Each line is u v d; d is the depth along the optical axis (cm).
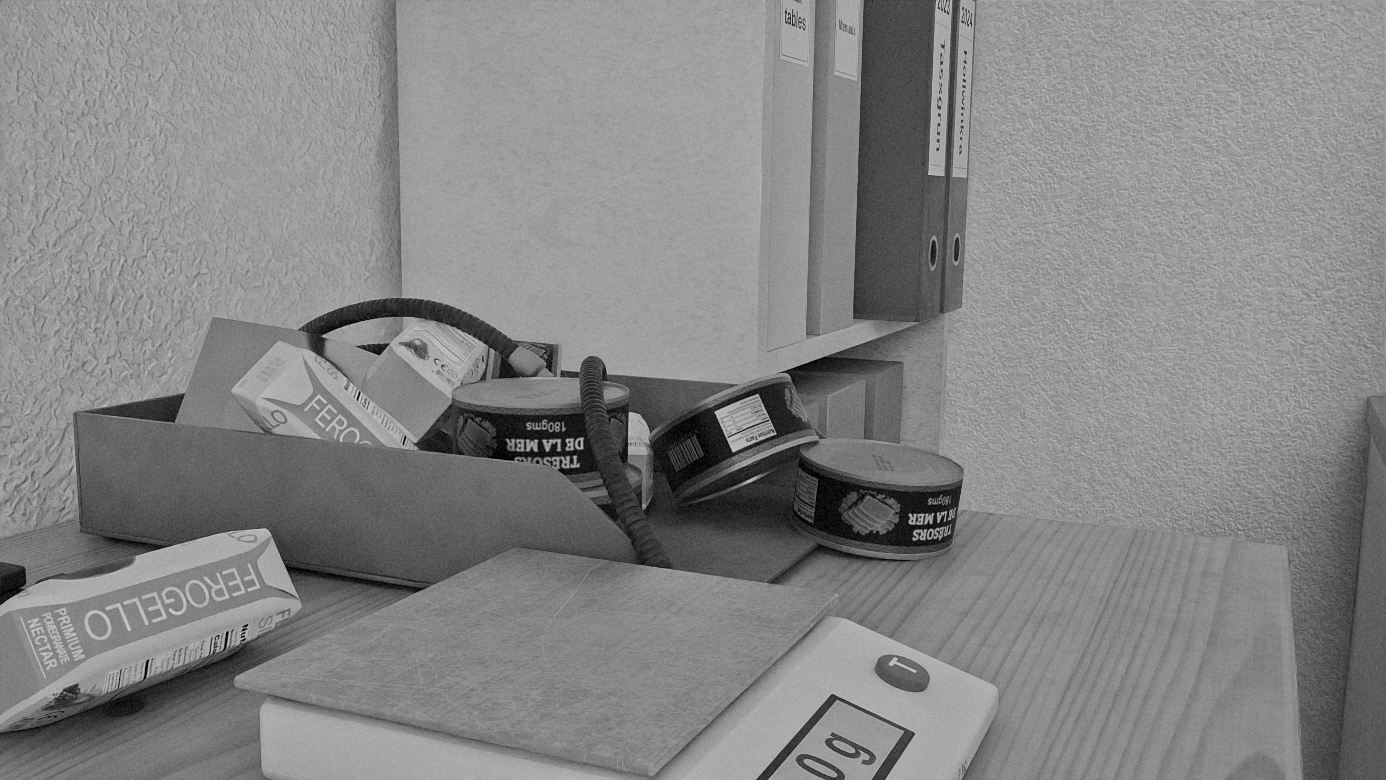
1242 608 56.7
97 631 41.4
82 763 39.9
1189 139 125.5
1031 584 59.8
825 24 95.7
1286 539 126.9
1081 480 134.2
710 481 66.0
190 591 44.7
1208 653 51.0
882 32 108.5
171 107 75.8
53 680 40.0
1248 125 123.2
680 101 83.2
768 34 80.9
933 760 37.4
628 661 39.0
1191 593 58.8
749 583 47.0
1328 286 122.3
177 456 61.6
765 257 83.5
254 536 48.1
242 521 60.5
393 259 96.3
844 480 63.1
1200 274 126.7
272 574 47.8
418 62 90.9
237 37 80.1
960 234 122.8
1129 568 62.6
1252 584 60.3
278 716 37.3
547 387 63.9
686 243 84.4
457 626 41.9
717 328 84.4
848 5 99.1
